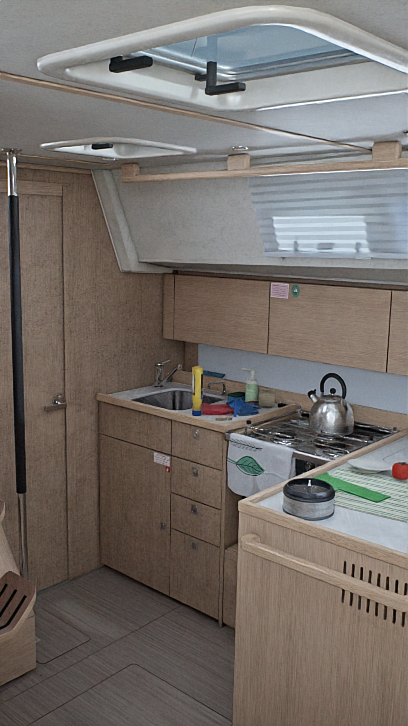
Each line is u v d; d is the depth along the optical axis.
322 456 2.675
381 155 2.098
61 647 2.900
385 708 1.828
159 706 2.549
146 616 3.151
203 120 1.771
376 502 2.115
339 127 1.838
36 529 3.266
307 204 2.563
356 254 2.520
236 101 1.531
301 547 1.947
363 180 2.364
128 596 3.321
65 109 1.647
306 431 3.077
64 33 1.013
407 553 1.794
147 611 3.193
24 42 1.065
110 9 0.900
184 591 3.200
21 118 1.790
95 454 3.478
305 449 2.816
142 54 1.330
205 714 2.511
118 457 3.395
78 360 3.318
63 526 3.386
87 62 1.135
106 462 3.461
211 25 0.922
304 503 1.987
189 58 1.435
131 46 1.032
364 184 2.361
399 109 1.561
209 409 3.188
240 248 2.928
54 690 2.626
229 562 2.991
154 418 3.192
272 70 1.449
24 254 3.019
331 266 2.652
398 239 2.382
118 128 1.934
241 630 2.137
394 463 2.510
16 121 1.841
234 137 2.070
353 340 2.964
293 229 2.667
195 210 2.986
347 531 1.922
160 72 1.389
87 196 3.228
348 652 1.884
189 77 1.451
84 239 3.249
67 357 3.256
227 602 3.027
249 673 2.137
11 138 2.183
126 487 3.382
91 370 3.386
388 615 1.788
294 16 0.881
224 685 2.676
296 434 2.936
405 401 3.032
